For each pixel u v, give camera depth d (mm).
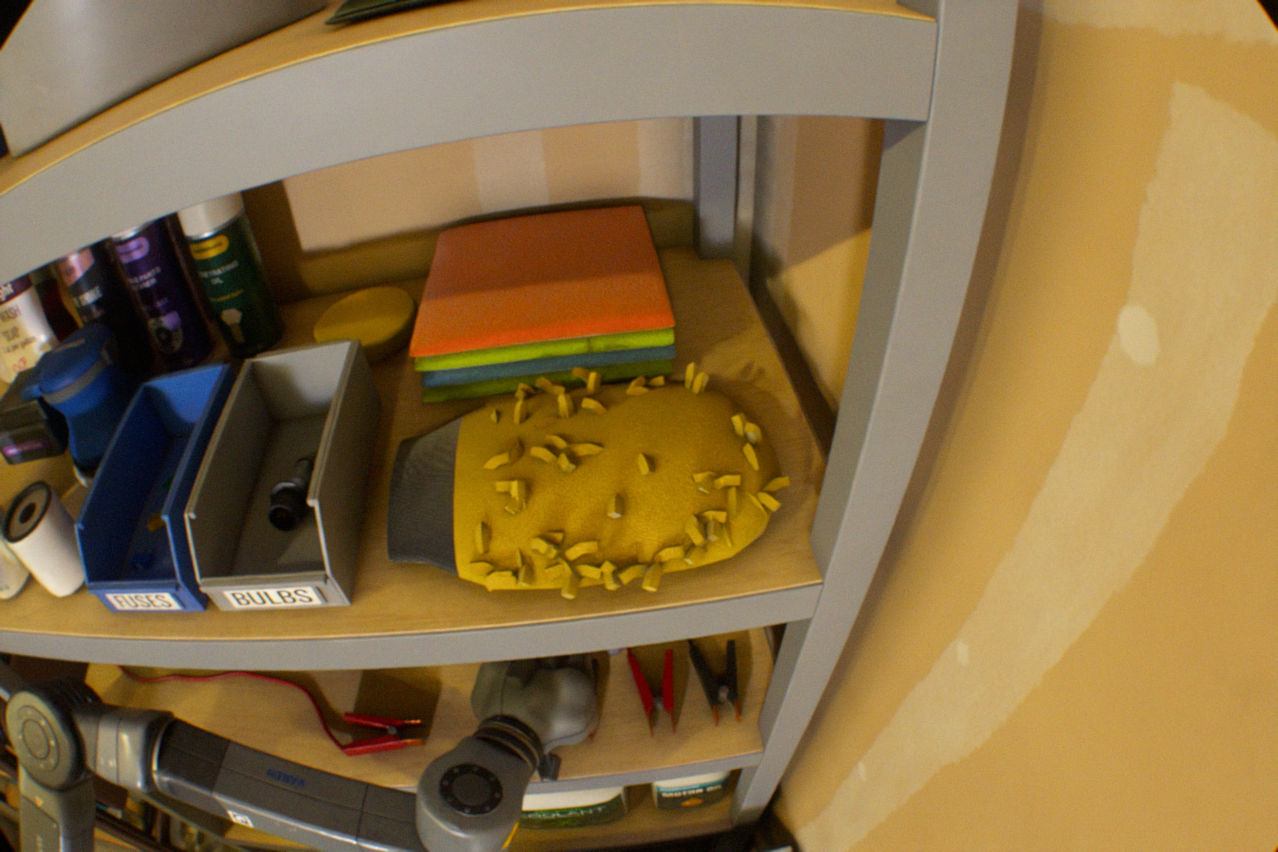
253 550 423
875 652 489
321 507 374
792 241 578
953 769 356
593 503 404
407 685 679
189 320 556
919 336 277
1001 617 307
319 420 518
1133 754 193
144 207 180
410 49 169
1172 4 123
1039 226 241
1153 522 193
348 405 445
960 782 346
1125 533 210
